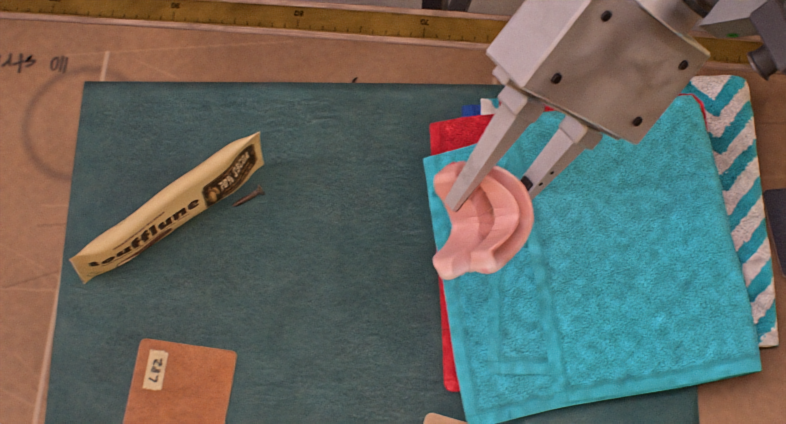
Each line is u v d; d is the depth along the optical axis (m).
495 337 0.905
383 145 1.001
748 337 0.886
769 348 0.937
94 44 1.039
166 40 1.040
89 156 0.999
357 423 0.917
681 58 0.730
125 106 1.016
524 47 0.673
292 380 0.929
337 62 1.031
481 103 0.999
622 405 0.921
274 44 1.038
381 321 0.946
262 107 1.015
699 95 0.981
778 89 1.021
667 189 0.924
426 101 1.016
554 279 0.902
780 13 0.635
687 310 0.891
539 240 0.916
